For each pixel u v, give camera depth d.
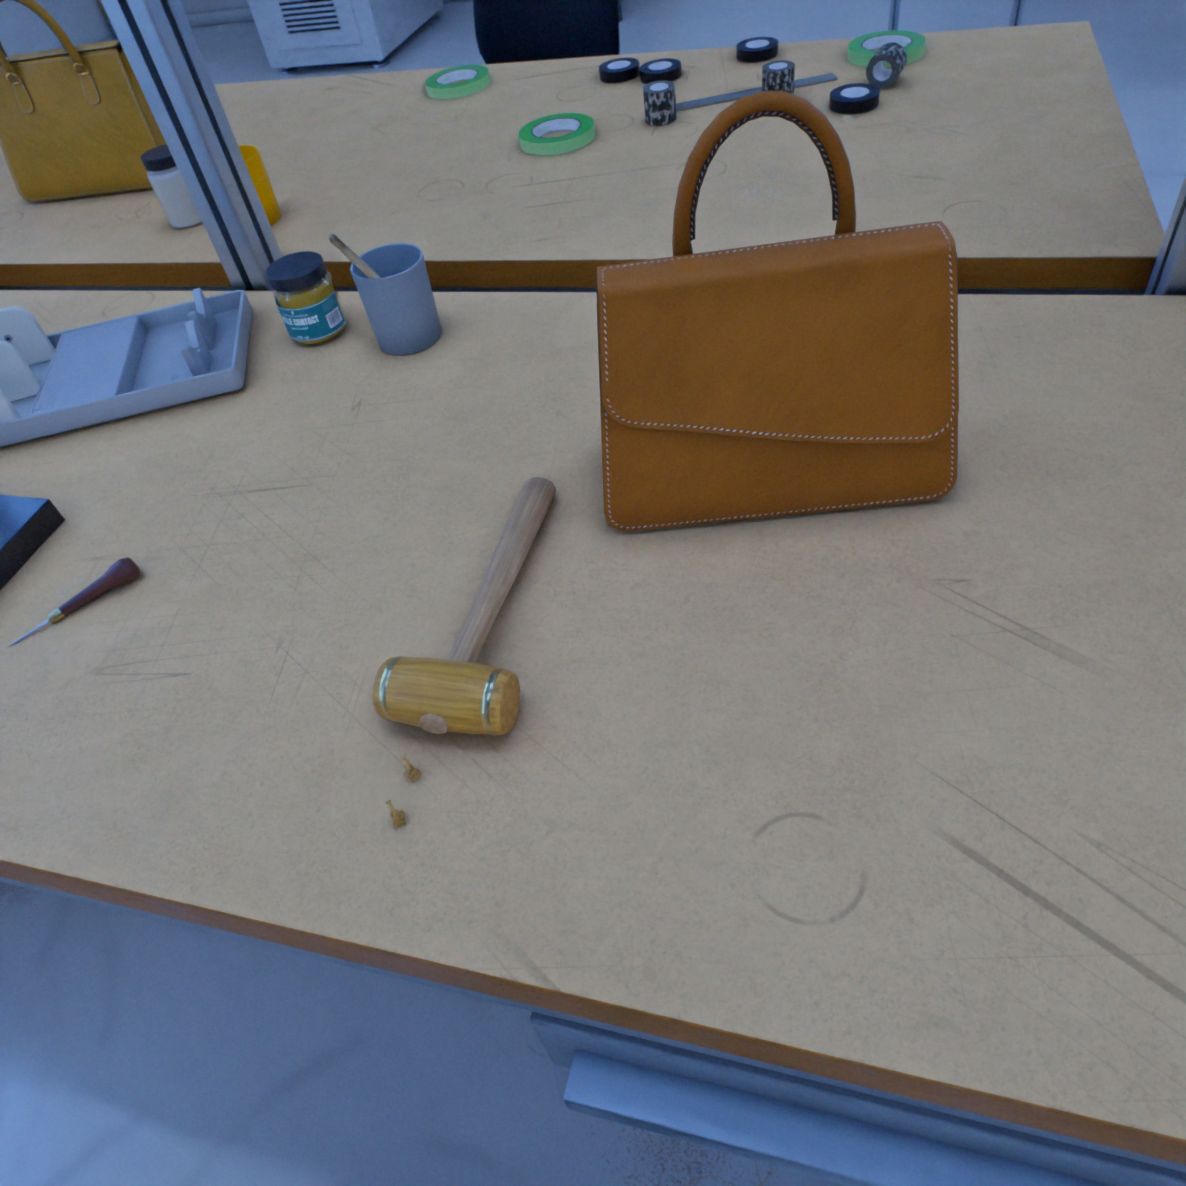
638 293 0.663
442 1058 1.224
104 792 0.676
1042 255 1.002
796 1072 0.567
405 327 1.024
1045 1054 0.469
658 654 0.690
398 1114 1.184
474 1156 1.138
